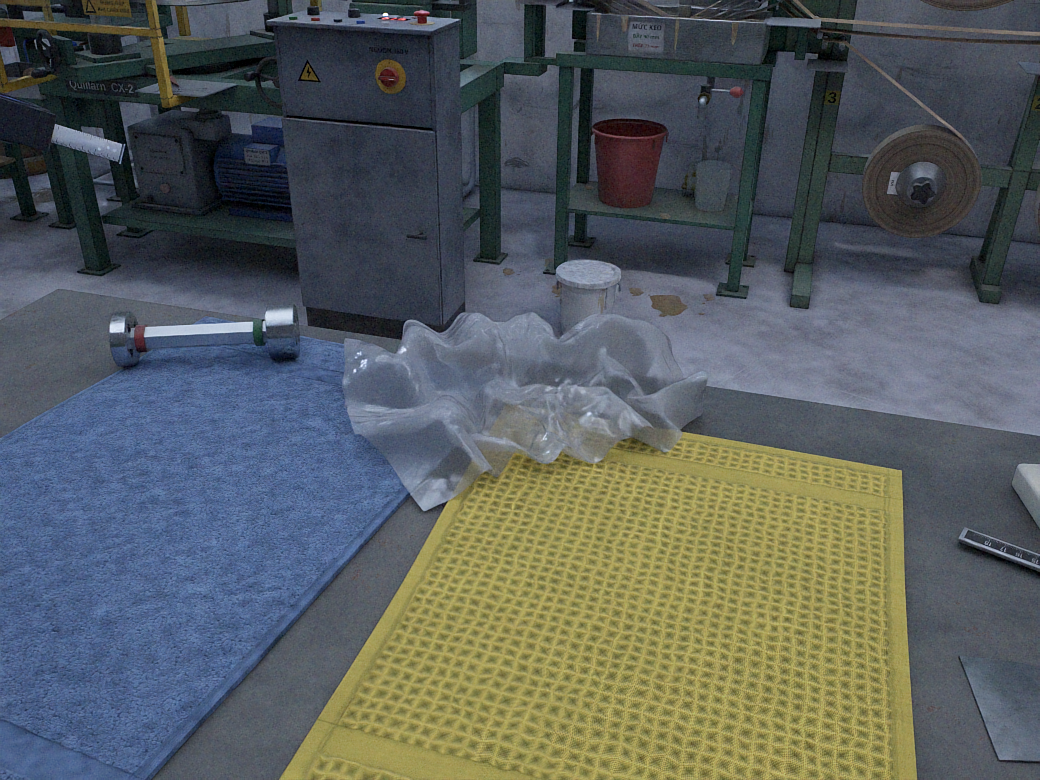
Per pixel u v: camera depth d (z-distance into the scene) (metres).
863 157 3.051
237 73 2.994
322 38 2.375
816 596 0.604
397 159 2.454
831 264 3.381
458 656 0.555
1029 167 2.916
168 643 0.560
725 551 0.642
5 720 0.510
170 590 0.601
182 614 0.582
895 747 0.502
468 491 0.700
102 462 0.726
